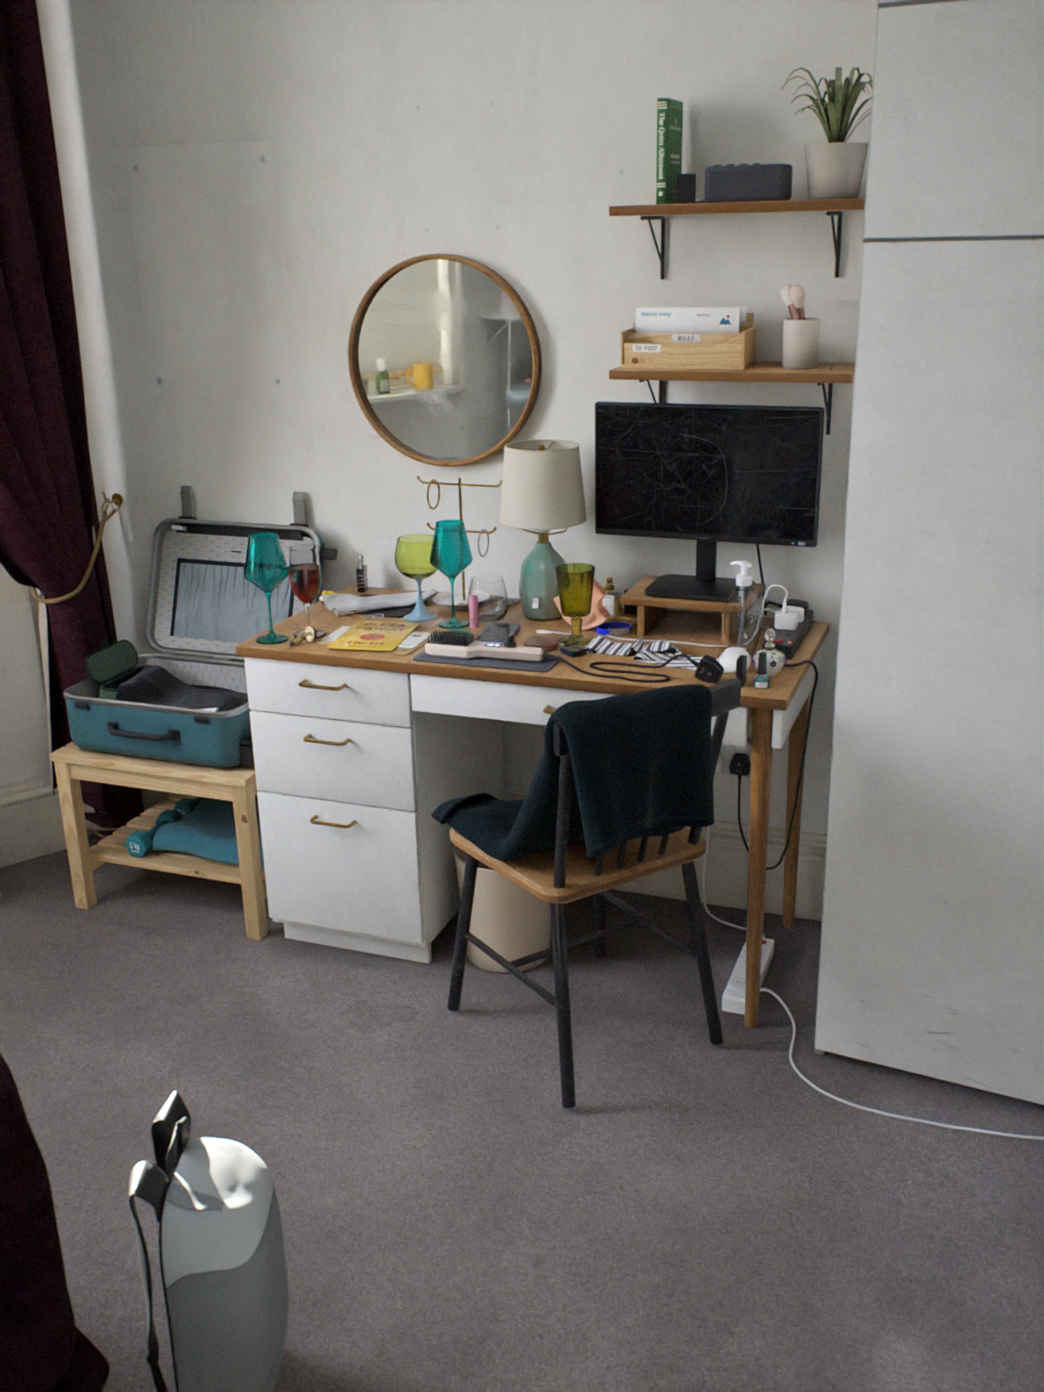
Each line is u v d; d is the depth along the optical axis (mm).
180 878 3548
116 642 3395
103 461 3586
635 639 2905
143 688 3316
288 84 3073
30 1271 1730
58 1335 1744
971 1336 2053
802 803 3200
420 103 2981
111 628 3559
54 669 3477
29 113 3132
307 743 2970
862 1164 2425
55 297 3294
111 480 3596
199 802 3585
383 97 3006
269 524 3402
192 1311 1797
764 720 2596
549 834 2488
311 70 3044
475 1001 2957
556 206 2949
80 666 3441
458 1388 1982
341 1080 2696
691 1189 2373
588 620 2973
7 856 3638
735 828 3276
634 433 2896
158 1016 2931
